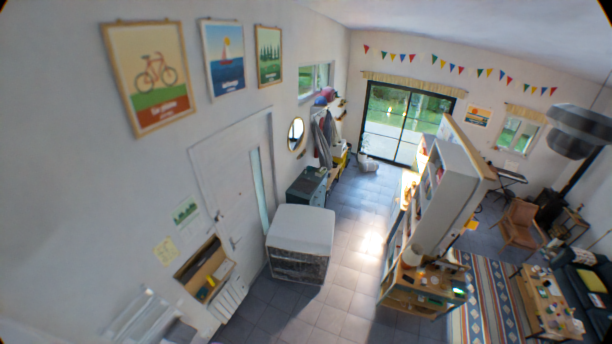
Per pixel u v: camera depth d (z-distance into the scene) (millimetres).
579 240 2234
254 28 1359
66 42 435
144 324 1015
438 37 2863
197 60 1028
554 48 1235
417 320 2037
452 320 1950
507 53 2429
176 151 1096
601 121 831
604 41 639
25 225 429
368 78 4240
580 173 2320
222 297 1754
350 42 4018
